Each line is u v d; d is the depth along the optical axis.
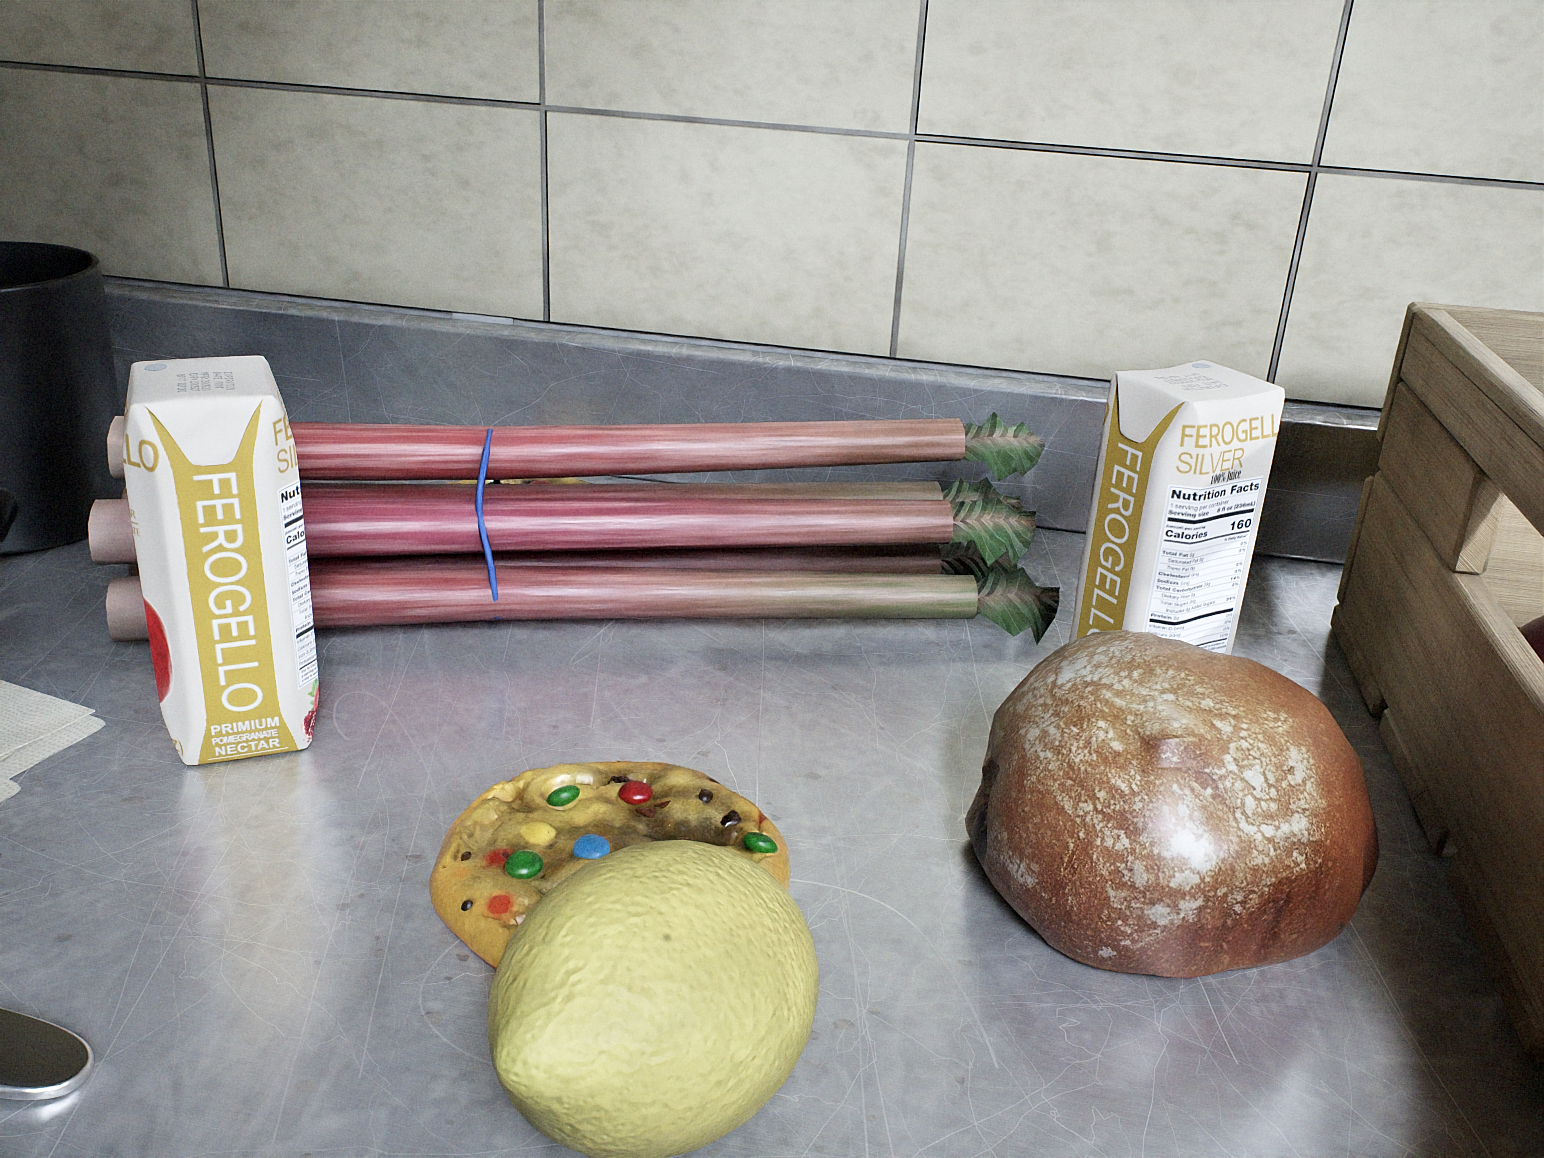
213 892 0.336
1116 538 0.419
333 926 0.328
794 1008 0.259
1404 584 0.428
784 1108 0.284
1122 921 0.313
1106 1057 0.302
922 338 0.570
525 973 0.242
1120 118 0.522
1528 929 0.314
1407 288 0.526
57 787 0.373
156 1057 0.287
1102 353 0.558
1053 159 0.532
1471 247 0.516
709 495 0.486
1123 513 0.415
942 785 0.397
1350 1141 0.284
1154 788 0.314
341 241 0.602
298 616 0.379
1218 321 0.544
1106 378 0.562
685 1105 0.240
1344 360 0.541
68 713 0.403
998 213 0.544
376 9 0.559
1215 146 0.519
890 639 0.479
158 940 0.320
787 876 0.347
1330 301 0.533
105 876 0.340
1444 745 0.379
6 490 0.490
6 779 0.371
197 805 0.369
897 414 0.568
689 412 0.585
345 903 0.335
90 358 0.500
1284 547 0.559
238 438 0.349
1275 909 0.317
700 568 0.467
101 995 0.303
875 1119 0.283
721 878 0.261
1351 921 0.350
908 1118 0.283
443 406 0.606
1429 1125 0.289
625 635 0.471
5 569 0.491
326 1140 0.270
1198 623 0.423
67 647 0.443
